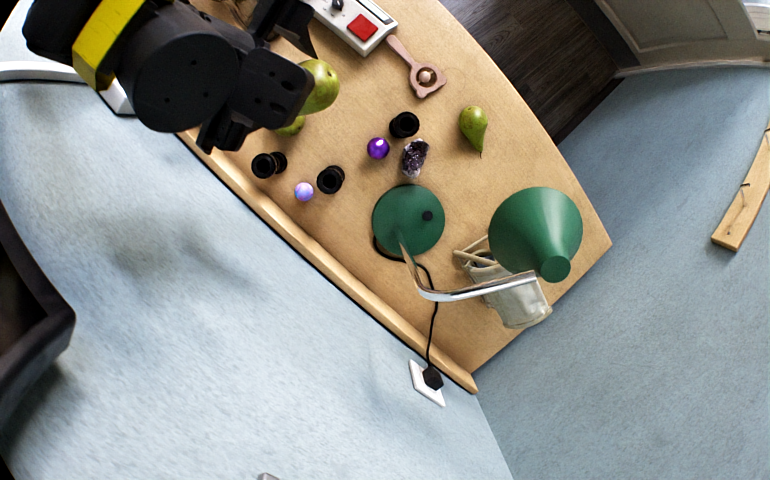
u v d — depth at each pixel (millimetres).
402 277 693
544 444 536
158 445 146
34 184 161
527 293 559
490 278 557
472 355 787
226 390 235
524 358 751
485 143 623
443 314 736
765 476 117
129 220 266
